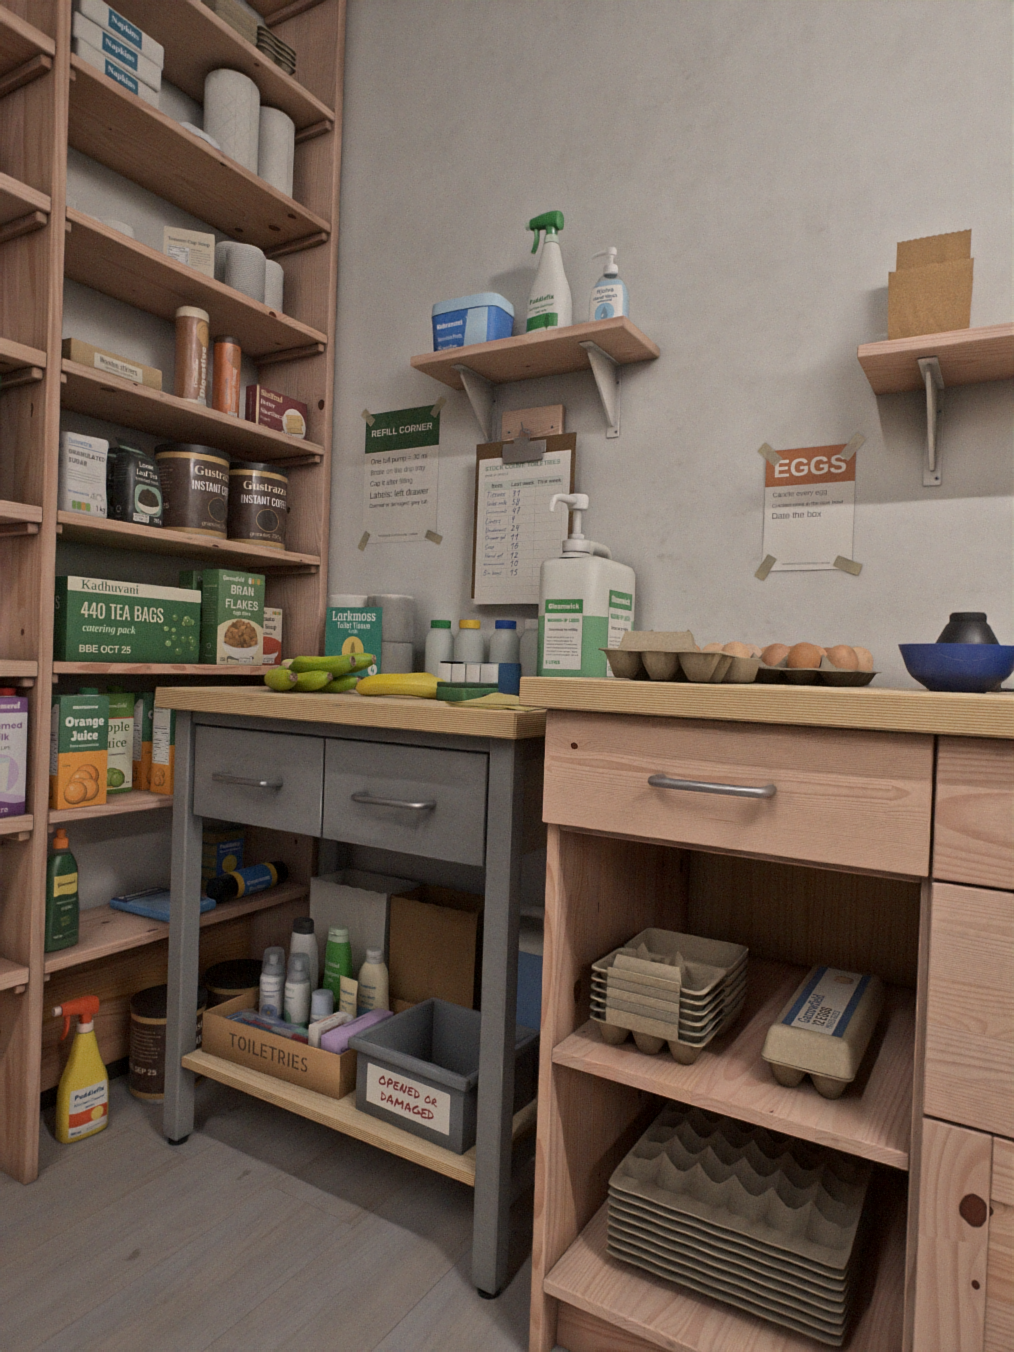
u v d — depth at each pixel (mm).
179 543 1686
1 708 1394
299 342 1988
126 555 1825
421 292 1889
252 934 2108
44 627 1438
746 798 957
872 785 889
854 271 1425
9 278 1488
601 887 1220
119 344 1793
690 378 1570
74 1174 1481
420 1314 1192
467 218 1827
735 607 1524
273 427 1913
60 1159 1523
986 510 1323
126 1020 1821
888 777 882
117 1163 1517
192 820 1573
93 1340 1127
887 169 1400
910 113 1383
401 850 1319
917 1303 864
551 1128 1112
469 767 1255
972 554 1333
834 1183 1146
